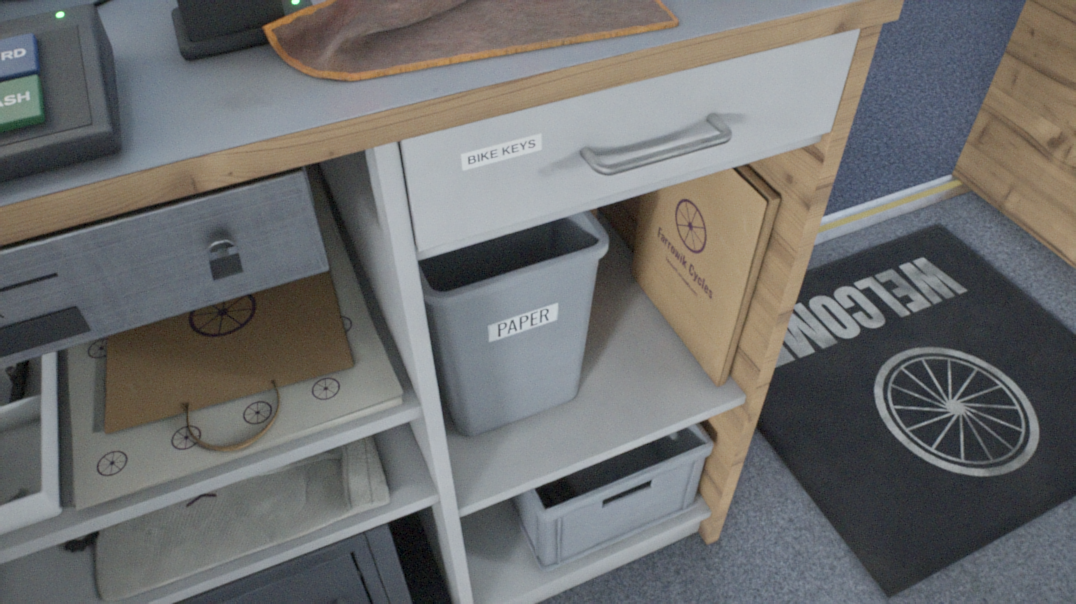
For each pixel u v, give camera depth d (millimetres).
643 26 639
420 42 622
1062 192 1912
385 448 1005
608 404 1120
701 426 1251
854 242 2016
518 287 893
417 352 760
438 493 955
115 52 627
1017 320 1810
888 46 2757
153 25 660
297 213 591
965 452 1557
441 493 945
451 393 1008
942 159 2273
